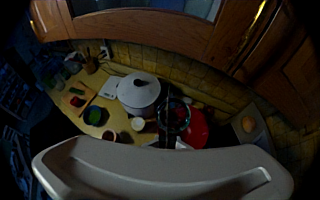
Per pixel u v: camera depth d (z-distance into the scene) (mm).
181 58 512
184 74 604
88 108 558
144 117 576
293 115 96
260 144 300
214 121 654
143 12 113
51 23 138
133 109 466
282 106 113
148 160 59
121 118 607
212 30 103
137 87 473
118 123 589
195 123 564
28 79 994
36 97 1326
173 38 141
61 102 600
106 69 818
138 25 137
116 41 547
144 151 70
